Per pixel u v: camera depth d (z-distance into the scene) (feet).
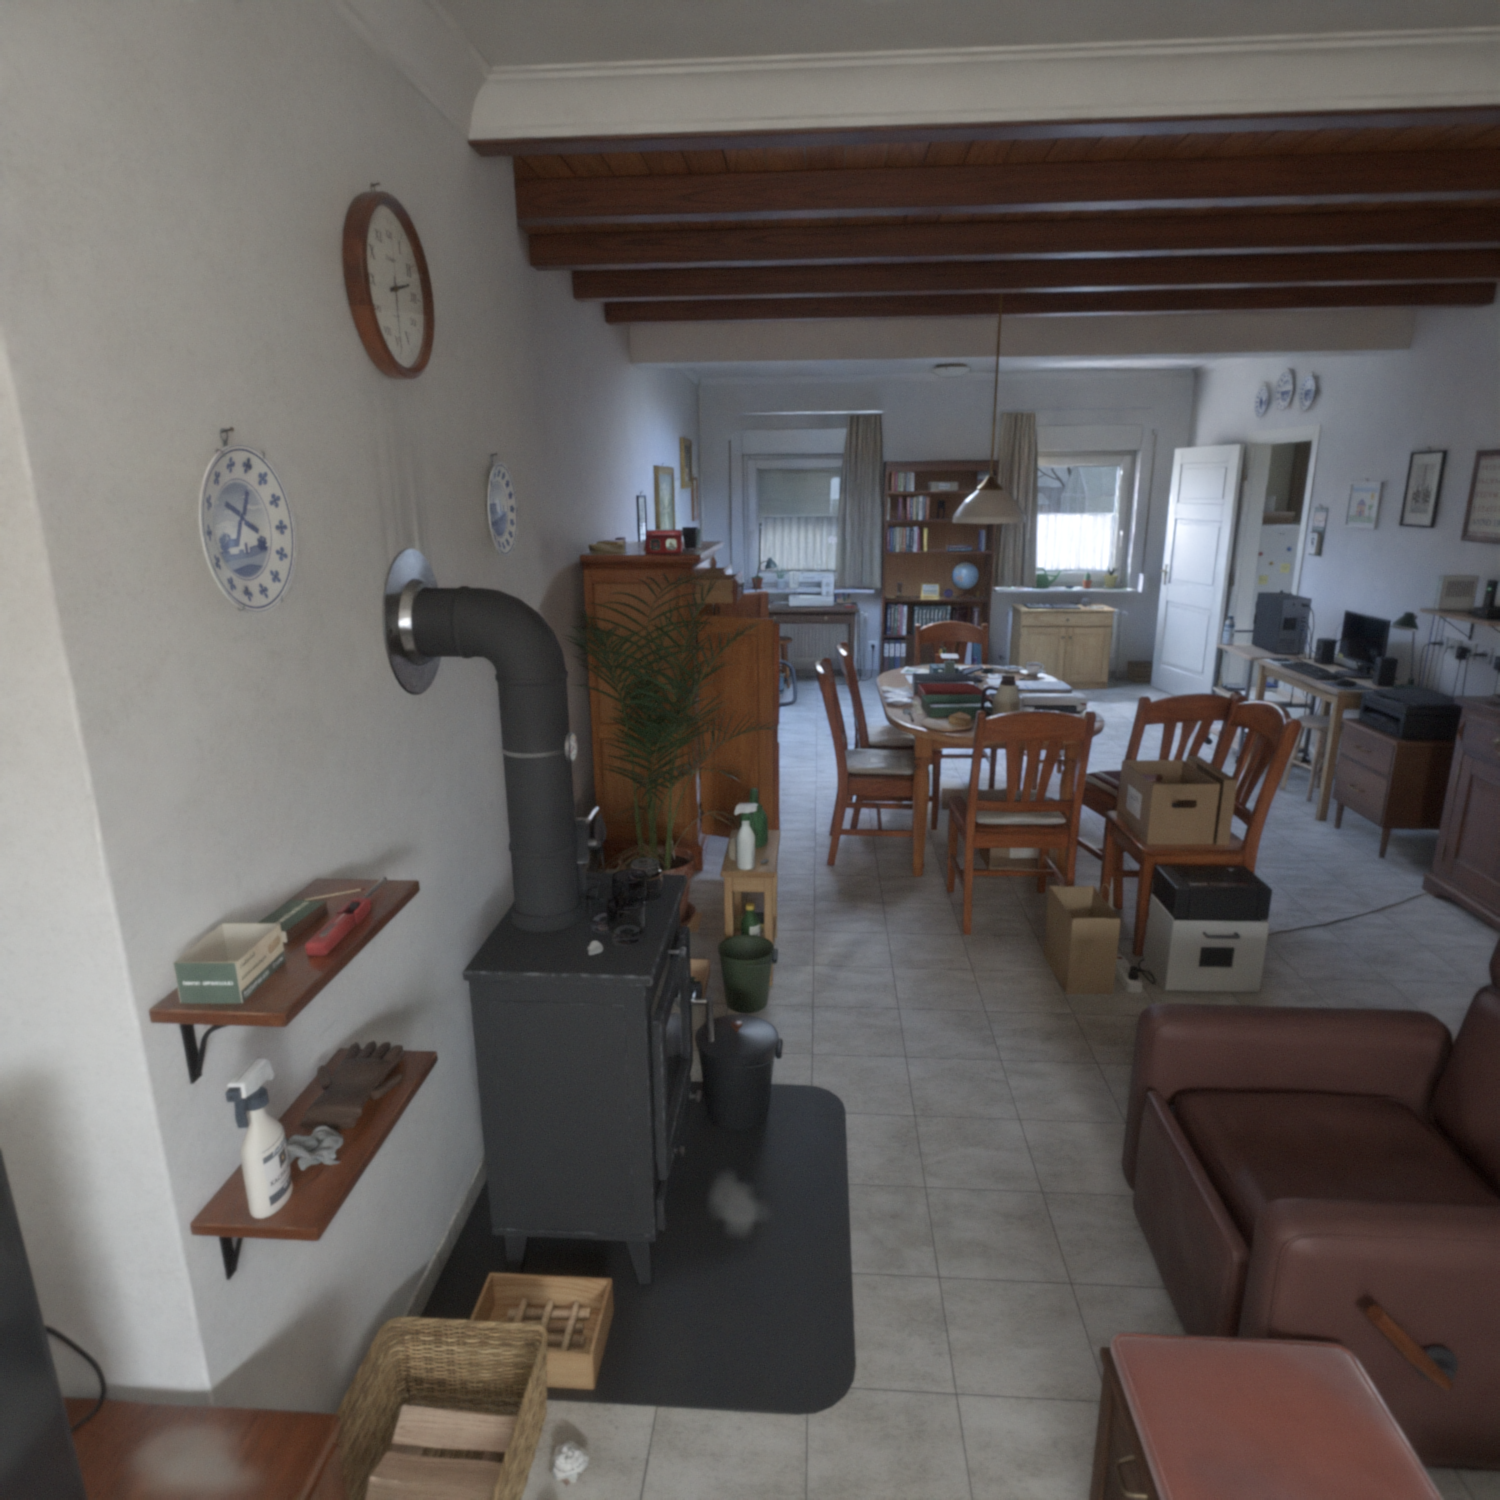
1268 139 9.048
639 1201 7.154
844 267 14.071
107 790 3.987
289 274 5.308
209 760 4.654
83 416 3.836
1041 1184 8.499
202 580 4.587
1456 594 15.745
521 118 7.776
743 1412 6.433
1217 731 22.232
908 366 26.694
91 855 3.975
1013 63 7.285
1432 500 17.060
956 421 28.823
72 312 3.774
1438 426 16.950
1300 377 21.848
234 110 4.797
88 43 3.841
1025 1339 6.963
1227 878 11.553
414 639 6.758
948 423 28.854
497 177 8.680
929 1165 8.748
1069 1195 8.365
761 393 29.002
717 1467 6.075
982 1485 5.951
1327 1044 7.336
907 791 15.169
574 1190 7.154
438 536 7.423
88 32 3.841
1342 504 20.036
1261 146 9.236
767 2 6.485
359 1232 6.248
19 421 3.534
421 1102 7.214
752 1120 9.212
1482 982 11.841
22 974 4.150
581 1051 6.837
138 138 4.127
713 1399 6.505
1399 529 18.057
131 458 4.106
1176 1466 4.665
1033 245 11.824
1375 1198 6.186
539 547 12.846
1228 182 9.558
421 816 7.159
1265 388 23.393
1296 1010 7.510
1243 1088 7.487
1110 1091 9.787
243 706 4.925
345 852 6.009
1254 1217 6.143
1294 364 22.131
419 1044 7.167
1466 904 13.549
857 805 16.747
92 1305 4.612
